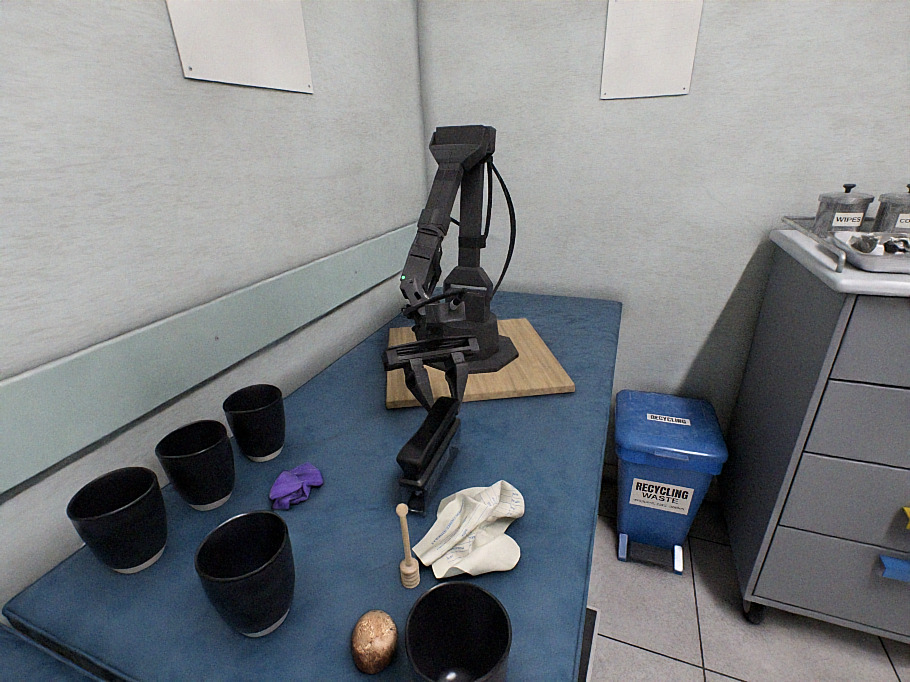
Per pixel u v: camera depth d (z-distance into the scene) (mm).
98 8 538
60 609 479
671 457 1131
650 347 1389
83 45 529
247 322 793
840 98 1013
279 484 612
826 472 882
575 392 852
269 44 779
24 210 495
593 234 1317
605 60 1137
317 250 971
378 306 1243
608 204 1271
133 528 484
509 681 400
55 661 435
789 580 1004
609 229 1296
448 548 496
